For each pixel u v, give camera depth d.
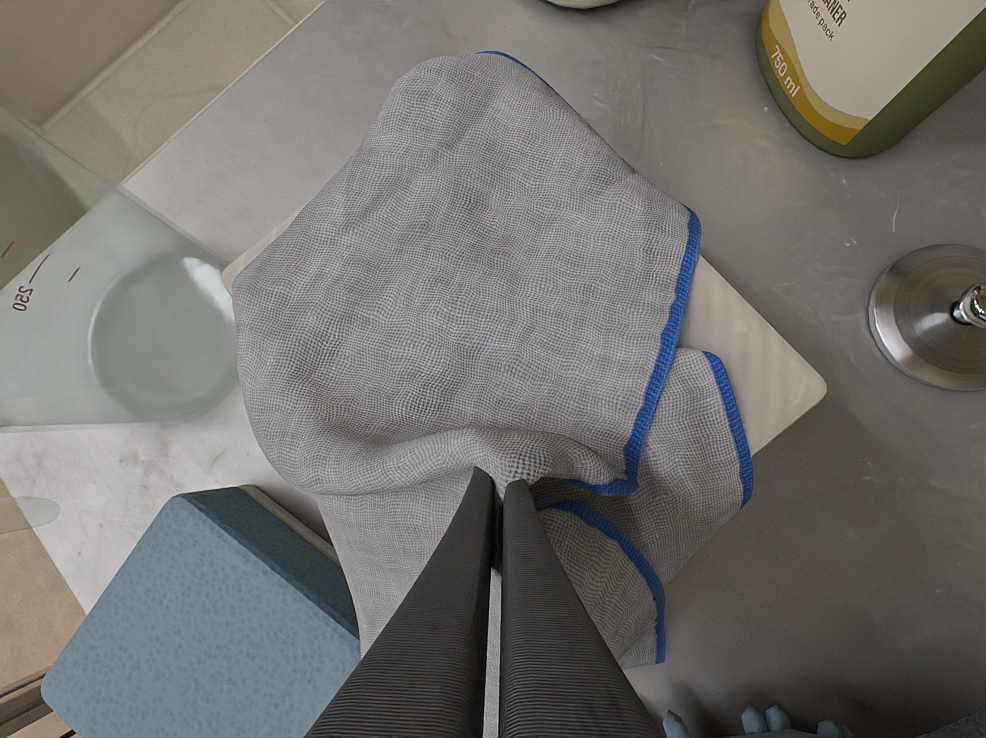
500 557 0.097
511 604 0.063
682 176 0.249
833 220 0.237
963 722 0.170
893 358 0.219
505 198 0.159
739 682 0.210
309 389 0.138
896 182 0.236
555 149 0.160
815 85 0.221
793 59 0.226
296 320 0.145
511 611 0.062
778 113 0.248
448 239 0.152
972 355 0.213
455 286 0.147
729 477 0.140
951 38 0.170
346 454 0.120
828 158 0.242
